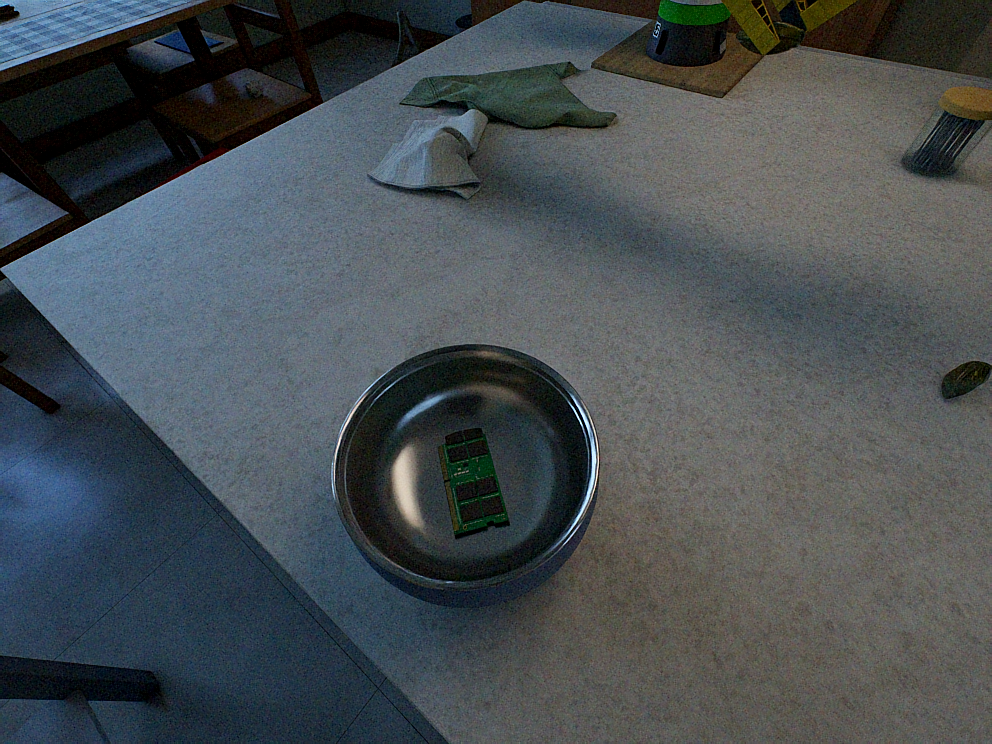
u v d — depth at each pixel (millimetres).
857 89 835
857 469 415
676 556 380
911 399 454
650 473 424
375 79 978
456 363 411
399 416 419
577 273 588
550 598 367
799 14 443
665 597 362
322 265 625
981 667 325
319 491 431
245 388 508
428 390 426
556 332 531
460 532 376
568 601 365
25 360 1523
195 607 1042
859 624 344
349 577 384
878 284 548
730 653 338
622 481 421
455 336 536
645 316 538
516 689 332
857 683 324
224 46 1888
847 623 345
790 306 535
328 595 377
